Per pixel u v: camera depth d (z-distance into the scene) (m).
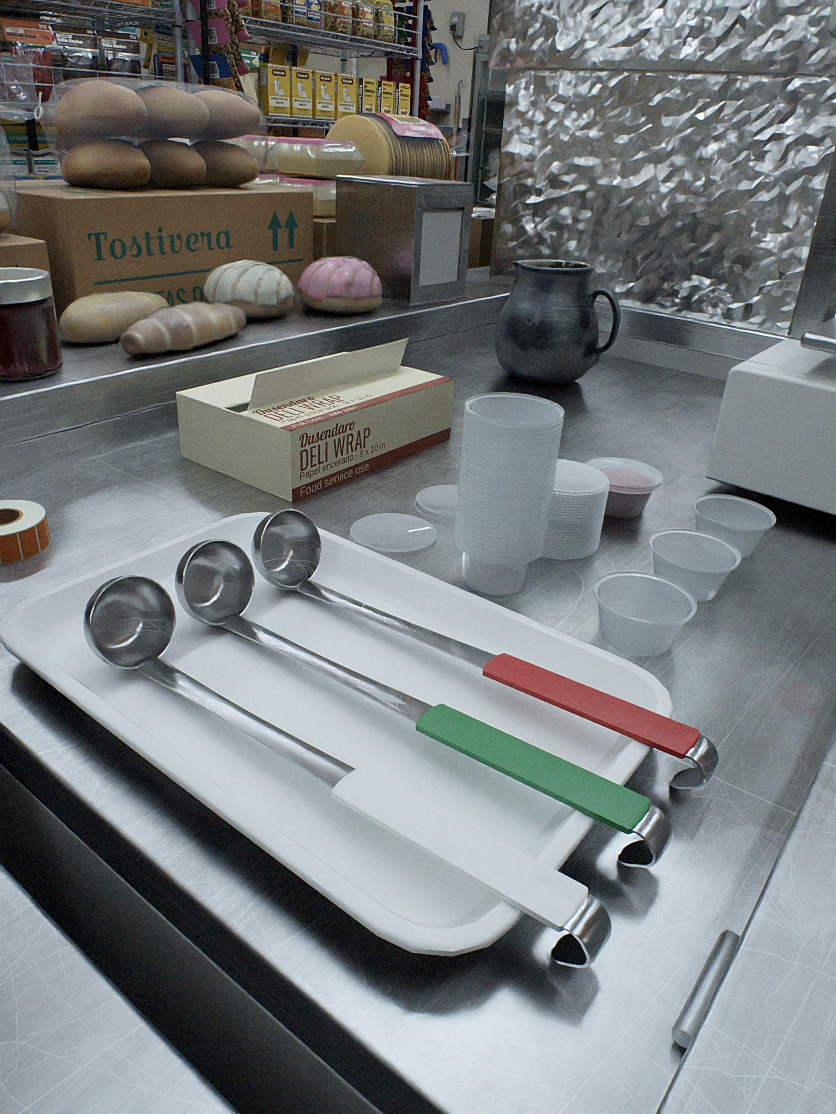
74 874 0.393
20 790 0.401
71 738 0.380
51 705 0.401
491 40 1.095
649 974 0.286
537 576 0.549
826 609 0.530
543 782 0.337
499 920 0.279
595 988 0.281
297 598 0.501
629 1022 0.270
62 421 0.663
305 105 2.899
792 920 0.270
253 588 0.473
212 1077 0.373
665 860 0.334
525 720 0.407
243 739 0.383
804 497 0.649
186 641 0.453
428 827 0.313
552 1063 0.256
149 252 0.874
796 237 0.954
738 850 0.341
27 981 0.260
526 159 1.134
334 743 0.384
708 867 0.332
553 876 0.291
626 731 0.370
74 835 0.372
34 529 0.530
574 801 0.327
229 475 0.674
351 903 0.282
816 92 0.889
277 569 0.514
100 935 0.404
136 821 0.337
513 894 0.284
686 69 0.957
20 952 0.269
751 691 0.444
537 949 0.294
